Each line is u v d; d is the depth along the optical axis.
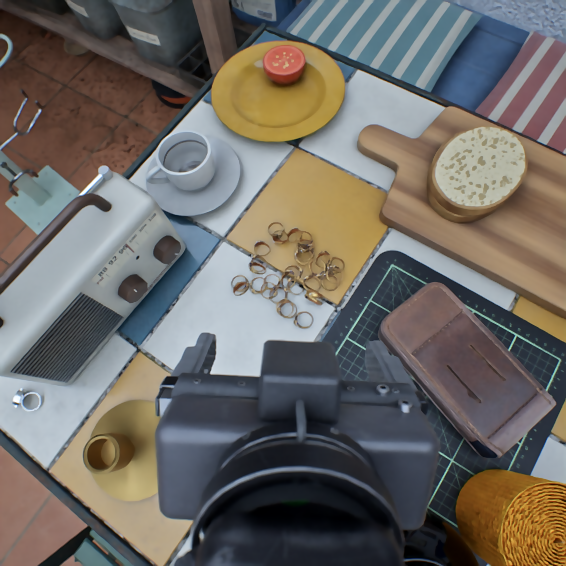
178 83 1.202
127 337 0.465
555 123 0.755
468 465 0.392
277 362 0.166
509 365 0.382
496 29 0.934
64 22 1.336
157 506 0.401
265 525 0.117
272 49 0.548
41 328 0.351
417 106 0.542
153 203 0.385
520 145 0.454
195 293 0.474
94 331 0.420
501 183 0.440
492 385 0.377
